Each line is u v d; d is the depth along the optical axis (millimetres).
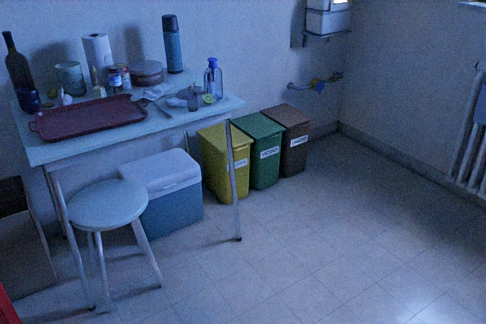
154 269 1667
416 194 2260
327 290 1692
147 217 1890
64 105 1537
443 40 2061
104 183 1619
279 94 2482
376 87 2530
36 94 1466
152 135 1456
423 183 2352
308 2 2249
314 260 1841
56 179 1327
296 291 1690
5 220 1503
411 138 2419
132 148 2068
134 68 1711
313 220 2085
